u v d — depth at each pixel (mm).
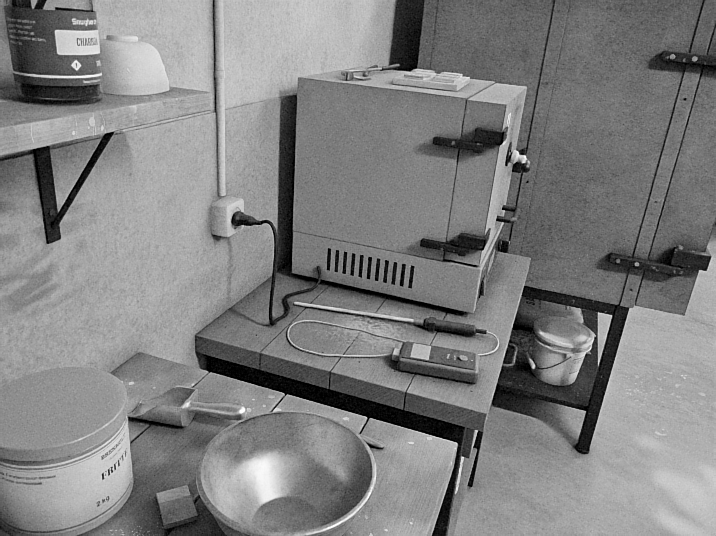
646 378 2709
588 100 1785
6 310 760
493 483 2023
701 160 1745
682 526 1912
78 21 606
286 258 1547
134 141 919
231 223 1177
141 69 720
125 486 725
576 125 1820
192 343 1198
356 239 1373
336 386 1124
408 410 1088
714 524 1931
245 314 1291
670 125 1732
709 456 2241
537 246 1989
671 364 2840
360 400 1175
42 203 776
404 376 1120
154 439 837
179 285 1113
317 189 1362
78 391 710
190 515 710
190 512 715
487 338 1277
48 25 591
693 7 1619
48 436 637
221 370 1254
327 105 1284
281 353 1160
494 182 1241
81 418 667
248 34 1169
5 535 675
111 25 834
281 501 746
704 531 1900
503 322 1350
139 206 961
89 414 674
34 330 810
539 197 1931
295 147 1344
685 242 1837
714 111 1691
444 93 1224
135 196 947
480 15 1802
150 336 1061
